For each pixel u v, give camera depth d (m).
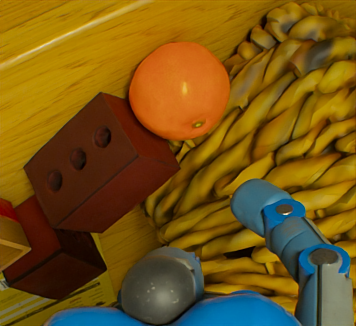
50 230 0.427
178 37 0.352
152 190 0.399
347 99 0.332
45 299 0.631
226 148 0.398
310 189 0.350
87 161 0.370
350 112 0.332
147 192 0.399
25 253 0.408
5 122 0.353
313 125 0.342
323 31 0.345
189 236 0.430
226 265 0.411
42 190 0.390
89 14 0.314
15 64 0.314
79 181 0.373
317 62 0.340
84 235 0.489
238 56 0.376
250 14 0.360
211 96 0.335
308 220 0.226
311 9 0.350
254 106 0.365
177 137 0.357
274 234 0.227
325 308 0.186
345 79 0.335
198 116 0.342
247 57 0.370
